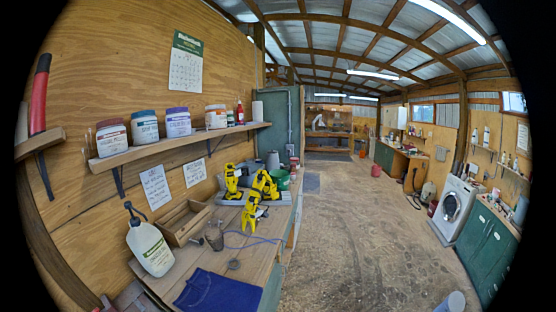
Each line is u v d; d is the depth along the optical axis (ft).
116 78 1.086
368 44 5.907
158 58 1.681
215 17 2.627
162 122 2.101
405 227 5.138
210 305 1.051
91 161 0.773
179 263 1.573
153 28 1.315
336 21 4.322
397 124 10.656
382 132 16.286
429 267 2.571
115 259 1.051
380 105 17.082
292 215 3.319
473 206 1.898
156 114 1.952
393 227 5.405
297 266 4.441
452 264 1.905
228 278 1.437
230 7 4.699
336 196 8.993
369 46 5.919
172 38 1.783
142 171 1.789
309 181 11.423
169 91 2.117
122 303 0.709
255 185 2.584
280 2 4.139
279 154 5.805
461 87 2.796
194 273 1.457
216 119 2.711
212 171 3.608
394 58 5.904
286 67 13.548
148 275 1.199
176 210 2.441
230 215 2.838
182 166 2.657
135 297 0.952
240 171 2.285
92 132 0.911
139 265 1.290
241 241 2.164
